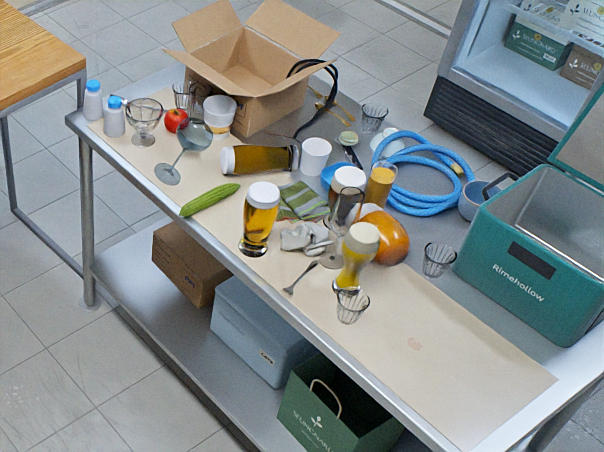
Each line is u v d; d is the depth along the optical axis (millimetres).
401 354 1744
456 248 1934
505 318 1794
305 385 2160
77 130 2320
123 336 2882
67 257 3107
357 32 4010
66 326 2925
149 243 2862
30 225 3230
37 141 3606
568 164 1792
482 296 1837
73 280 3065
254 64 2393
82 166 2464
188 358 2535
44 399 2730
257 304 2395
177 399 2701
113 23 4184
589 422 2561
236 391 2447
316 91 2343
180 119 2217
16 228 3261
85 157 2430
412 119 3559
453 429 1622
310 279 1894
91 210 2604
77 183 3413
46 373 2798
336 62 3860
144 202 3317
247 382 2465
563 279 1647
